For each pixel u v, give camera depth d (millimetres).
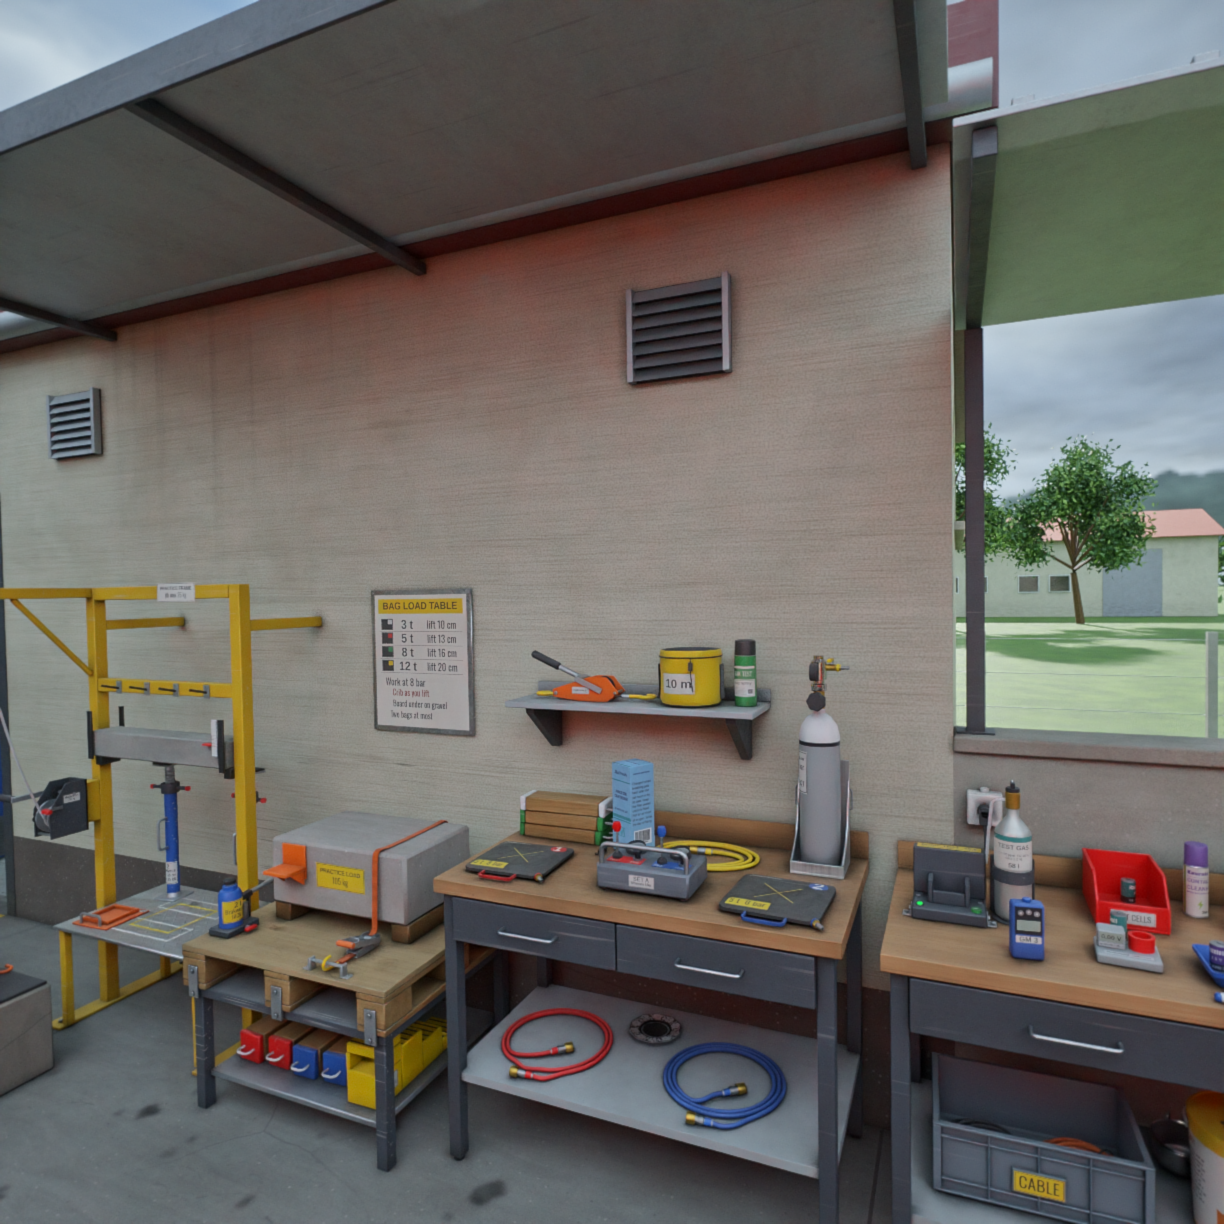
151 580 3554
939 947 1788
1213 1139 1662
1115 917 1810
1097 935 1736
